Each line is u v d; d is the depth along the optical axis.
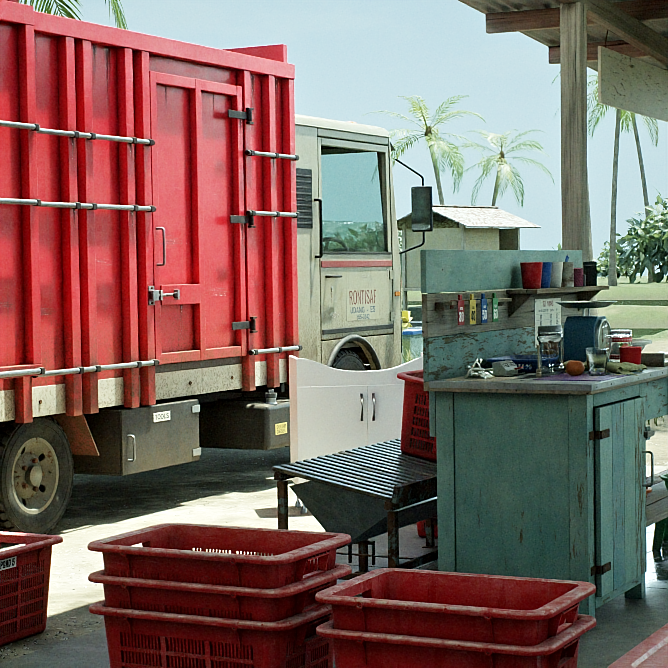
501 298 6.186
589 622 4.214
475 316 5.951
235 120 9.065
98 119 8.002
